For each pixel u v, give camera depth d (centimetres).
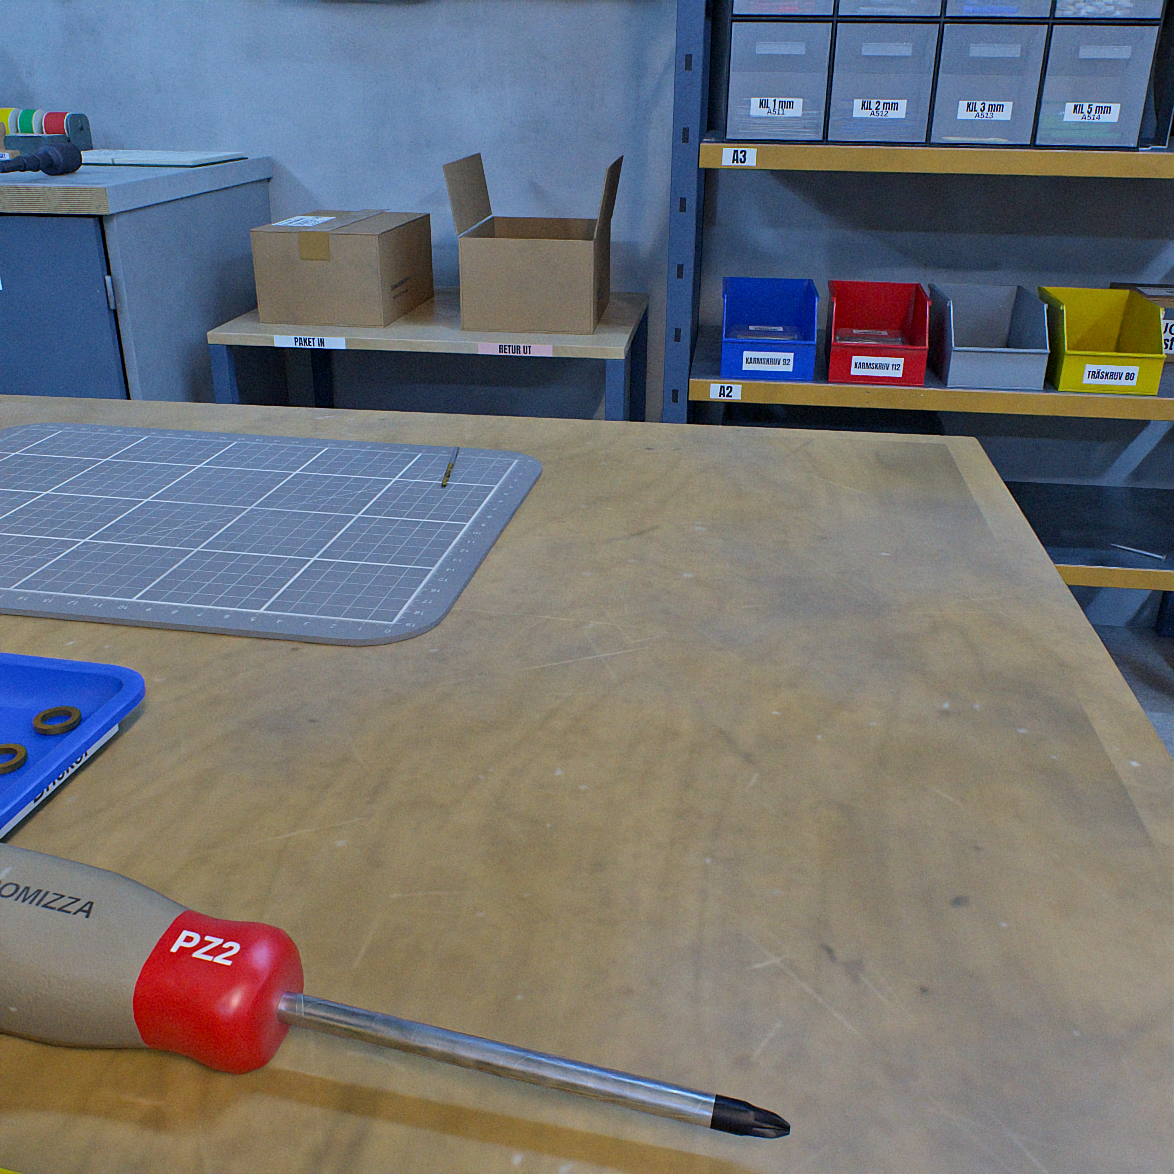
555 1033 24.1
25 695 35.6
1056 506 220.5
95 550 46.9
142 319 182.4
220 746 34.1
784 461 59.3
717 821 30.9
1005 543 49.3
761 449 61.1
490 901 27.9
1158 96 184.4
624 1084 21.3
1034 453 231.8
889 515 52.2
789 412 225.4
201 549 47.1
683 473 57.4
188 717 35.5
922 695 37.2
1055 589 45.0
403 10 212.9
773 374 189.0
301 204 229.7
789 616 42.5
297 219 203.8
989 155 170.1
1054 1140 21.7
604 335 190.8
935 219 216.3
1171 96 175.5
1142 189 209.8
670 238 180.5
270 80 220.8
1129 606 242.4
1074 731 35.3
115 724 33.2
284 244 191.1
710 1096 21.1
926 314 185.7
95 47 222.3
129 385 182.9
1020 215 214.2
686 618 42.3
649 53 210.8
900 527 50.9
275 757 33.5
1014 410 184.7
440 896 28.0
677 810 31.4
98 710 33.1
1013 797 32.1
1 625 41.2
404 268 202.6
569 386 238.0
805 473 57.5
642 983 25.4
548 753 33.9
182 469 56.3
